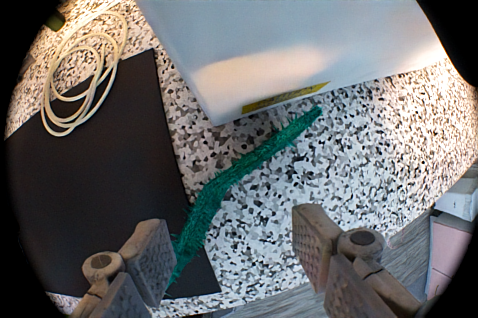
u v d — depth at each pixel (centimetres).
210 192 11.0
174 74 20.2
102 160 19.5
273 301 111.2
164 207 19.8
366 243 5.1
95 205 19.4
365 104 21.2
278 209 20.7
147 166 19.8
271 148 11.1
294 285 20.8
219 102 11.3
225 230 20.4
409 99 21.6
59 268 18.9
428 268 118.1
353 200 21.1
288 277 20.7
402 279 116.5
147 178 19.8
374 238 5.3
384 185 21.3
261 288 20.6
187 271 19.9
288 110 20.8
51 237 18.9
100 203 19.5
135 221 19.7
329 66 10.7
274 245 20.7
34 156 18.8
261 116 20.6
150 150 19.8
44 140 19.0
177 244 10.8
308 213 8.0
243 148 20.5
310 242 6.9
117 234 19.5
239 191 20.5
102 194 19.5
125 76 19.6
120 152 19.6
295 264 20.8
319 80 13.5
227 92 10.1
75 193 19.3
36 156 18.8
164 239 8.3
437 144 21.9
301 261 8.0
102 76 19.0
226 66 7.0
